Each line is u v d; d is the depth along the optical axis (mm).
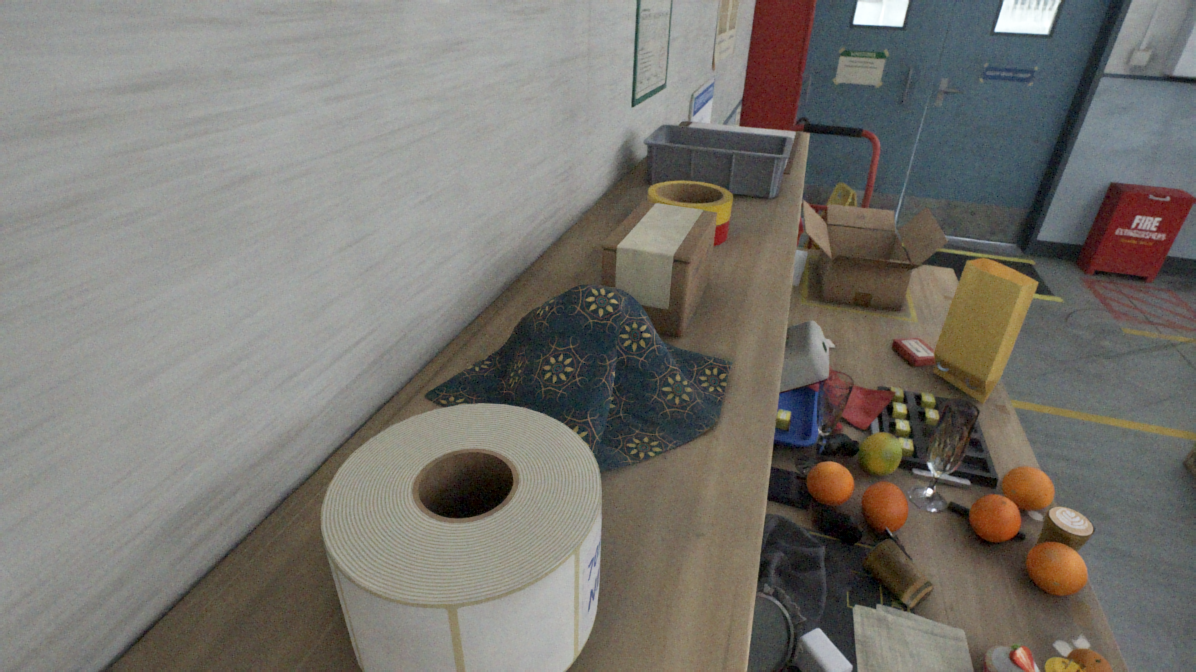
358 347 404
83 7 220
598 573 282
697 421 420
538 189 647
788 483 1138
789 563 968
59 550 244
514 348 469
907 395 1383
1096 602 956
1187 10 3520
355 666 271
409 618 221
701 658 280
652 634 289
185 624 286
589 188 810
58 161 221
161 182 258
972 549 1038
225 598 298
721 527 347
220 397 306
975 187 4393
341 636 283
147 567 283
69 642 255
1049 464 2439
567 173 721
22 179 211
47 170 218
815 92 4409
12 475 224
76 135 225
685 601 305
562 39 639
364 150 376
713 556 329
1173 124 3779
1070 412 2744
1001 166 4285
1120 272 4026
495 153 540
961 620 921
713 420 424
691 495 368
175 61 255
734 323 553
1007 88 4065
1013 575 995
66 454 241
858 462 1218
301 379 358
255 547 325
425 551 235
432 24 420
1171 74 3570
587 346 416
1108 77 3765
